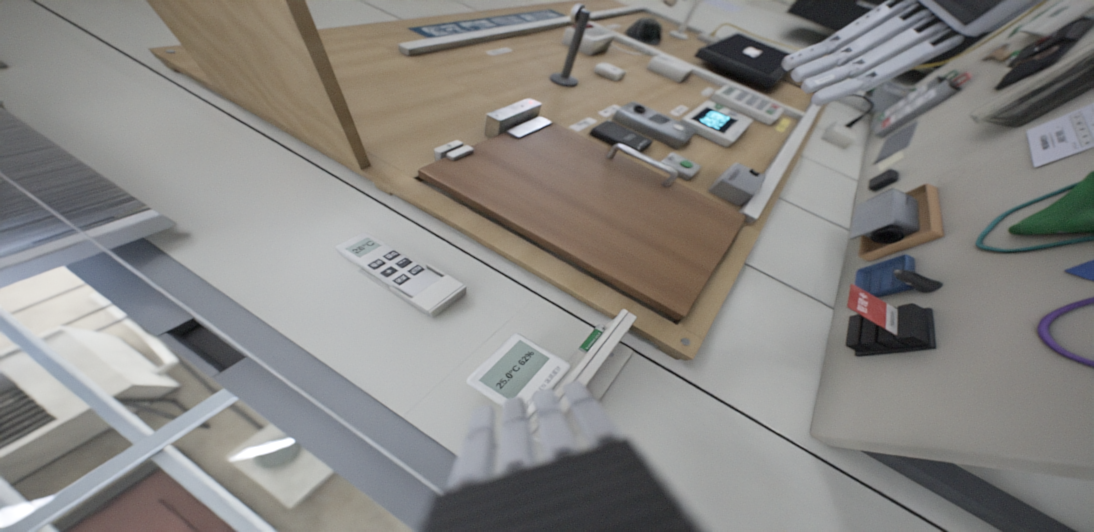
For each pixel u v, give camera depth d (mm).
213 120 487
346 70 592
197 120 480
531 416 286
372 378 321
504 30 821
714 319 455
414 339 352
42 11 558
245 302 339
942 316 362
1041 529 319
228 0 297
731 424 369
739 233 541
